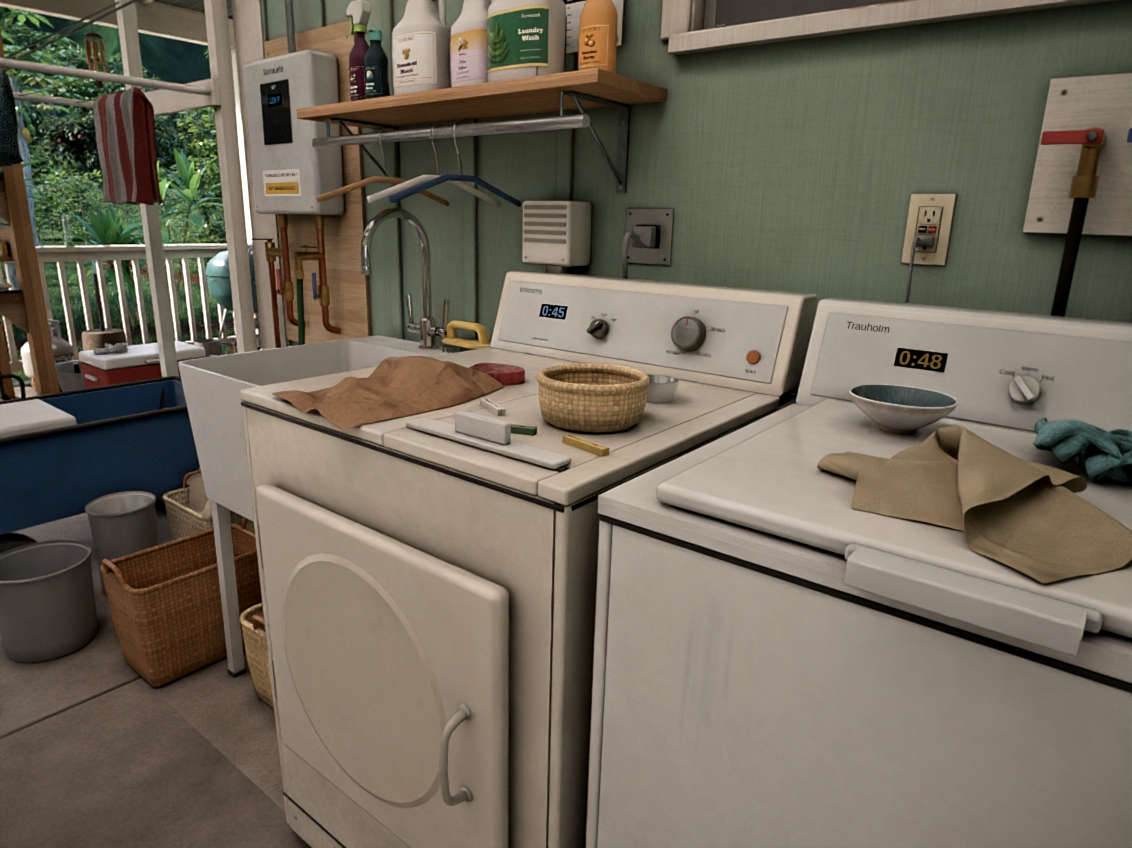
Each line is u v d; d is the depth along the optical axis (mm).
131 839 1407
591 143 1577
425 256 1849
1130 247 1040
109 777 1562
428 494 919
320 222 2143
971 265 1172
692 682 729
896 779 613
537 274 1566
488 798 919
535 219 1610
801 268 1347
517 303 1583
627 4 1456
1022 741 543
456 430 929
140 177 2330
